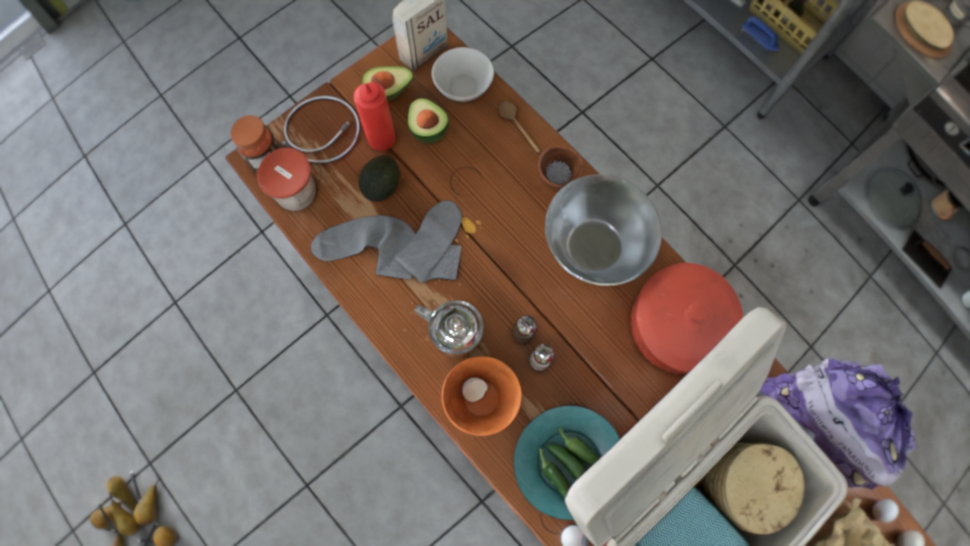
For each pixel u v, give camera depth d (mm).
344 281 1107
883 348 2050
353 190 1157
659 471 652
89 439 1915
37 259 2094
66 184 2183
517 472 1005
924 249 1937
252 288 2078
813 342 2054
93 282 2073
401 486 1906
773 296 2099
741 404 755
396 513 1882
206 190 2179
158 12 2418
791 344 2051
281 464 1915
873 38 2189
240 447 1927
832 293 2106
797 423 848
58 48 2373
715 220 2176
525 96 2304
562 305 1101
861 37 2235
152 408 1953
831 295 2104
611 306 1102
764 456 823
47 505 1843
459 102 1214
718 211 2186
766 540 832
